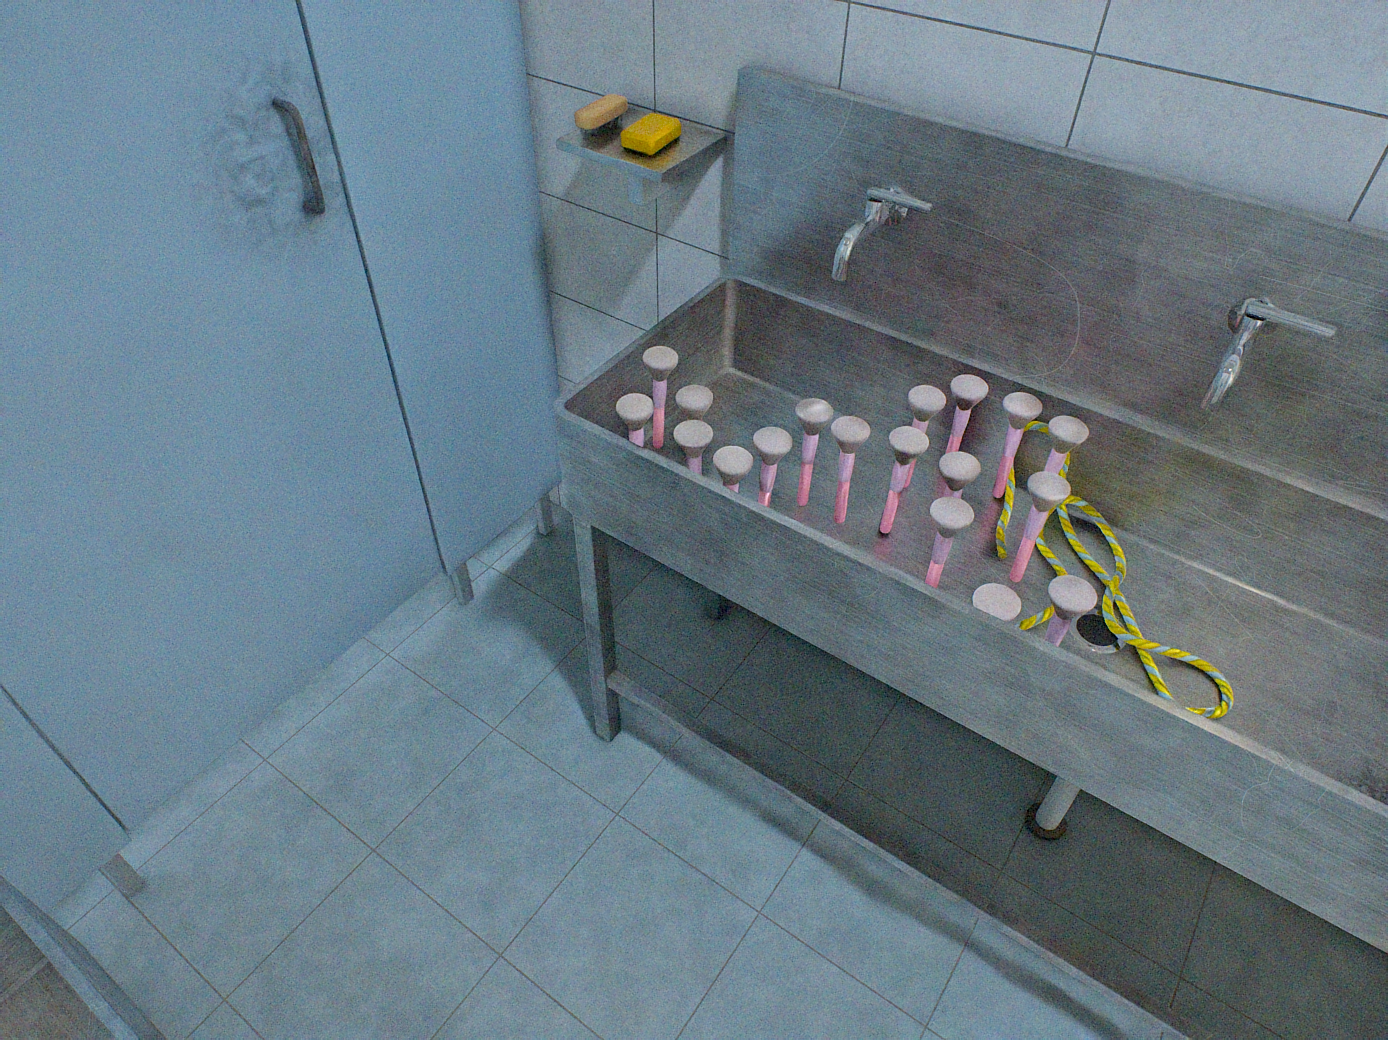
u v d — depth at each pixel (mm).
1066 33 1002
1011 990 1438
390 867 1573
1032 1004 1423
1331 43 873
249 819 1632
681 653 1900
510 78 1467
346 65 1222
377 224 1373
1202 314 1060
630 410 1191
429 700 1814
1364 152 907
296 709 1796
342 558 1613
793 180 1279
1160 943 1490
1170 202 1012
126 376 1155
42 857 1344
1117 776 959
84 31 960
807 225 1308
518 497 1975
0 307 1004
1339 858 848
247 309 1257
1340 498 1080
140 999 1417
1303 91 908
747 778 1698
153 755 1444
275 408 1364
